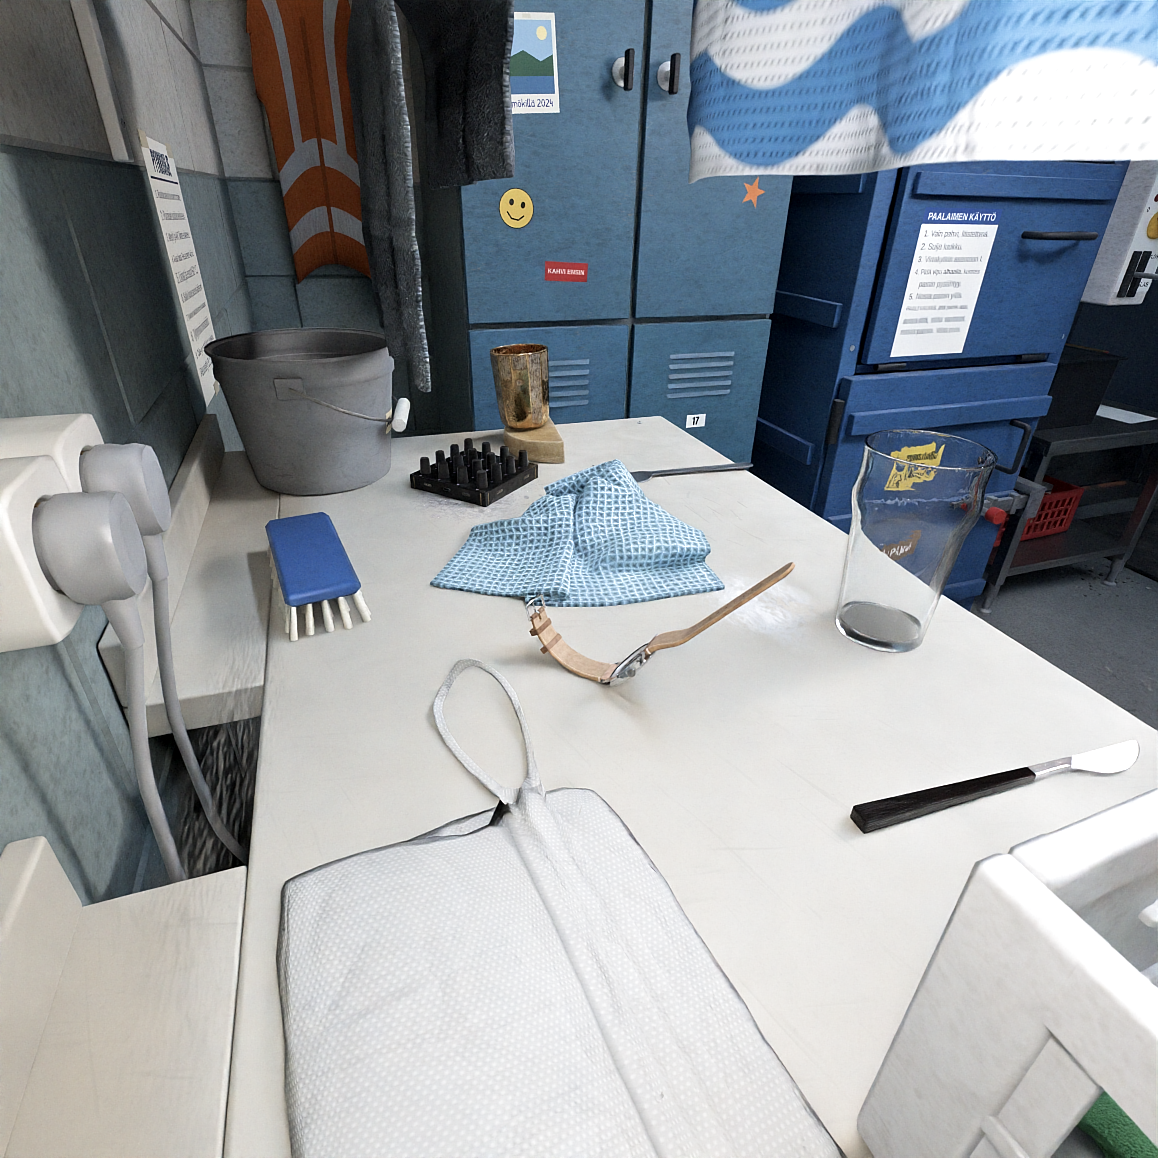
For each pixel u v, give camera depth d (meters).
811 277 1.553
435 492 0.752
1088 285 1.646
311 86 1.395
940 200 1.375
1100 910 0.207
